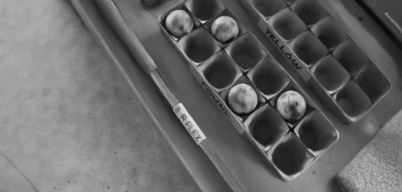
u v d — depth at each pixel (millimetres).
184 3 526
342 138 481
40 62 727
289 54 505
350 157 470
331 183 455
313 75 493
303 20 555
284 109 454
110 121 683
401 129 471
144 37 531
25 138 659
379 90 499
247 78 509
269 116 473
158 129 480
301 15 558
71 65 728
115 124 681
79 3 552
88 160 650
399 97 512
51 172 636
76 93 703
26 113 680
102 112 690
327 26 536
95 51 744
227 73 506
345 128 487
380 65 533
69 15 778
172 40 493
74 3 587
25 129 666
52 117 680
